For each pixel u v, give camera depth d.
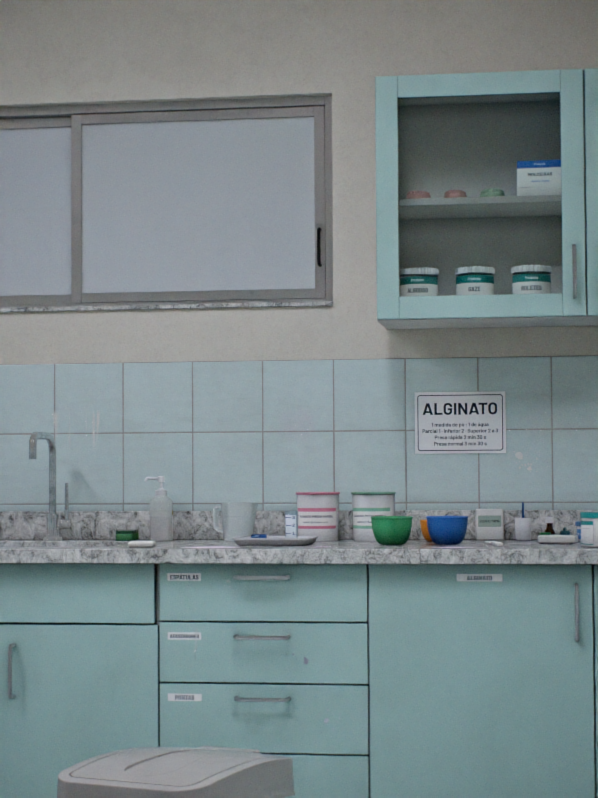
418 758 4.161
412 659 4.173
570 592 4.127
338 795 4.184
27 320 4.942
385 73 4.826
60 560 4.262
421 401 4.763
